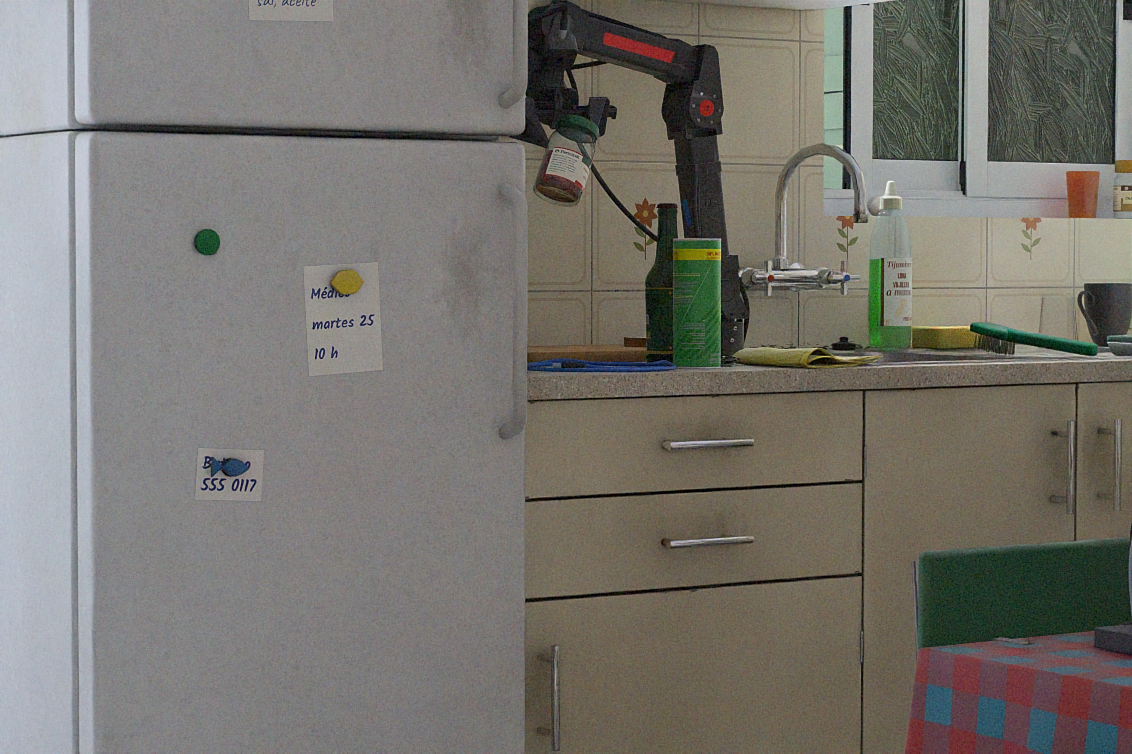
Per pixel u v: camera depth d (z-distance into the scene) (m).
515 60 3.323
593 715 3.585
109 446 3.099
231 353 3.177
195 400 3.154
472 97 3.337
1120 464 4.015
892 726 3.859
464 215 3.338
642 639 3.622
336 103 3.237
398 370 3.297
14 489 3.296
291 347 3.218
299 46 3.208
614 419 3.584
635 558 3.611
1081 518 4.038
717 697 3.692
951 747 2.094
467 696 3.368
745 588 3.710
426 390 3.319
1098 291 4.637
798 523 3.754
